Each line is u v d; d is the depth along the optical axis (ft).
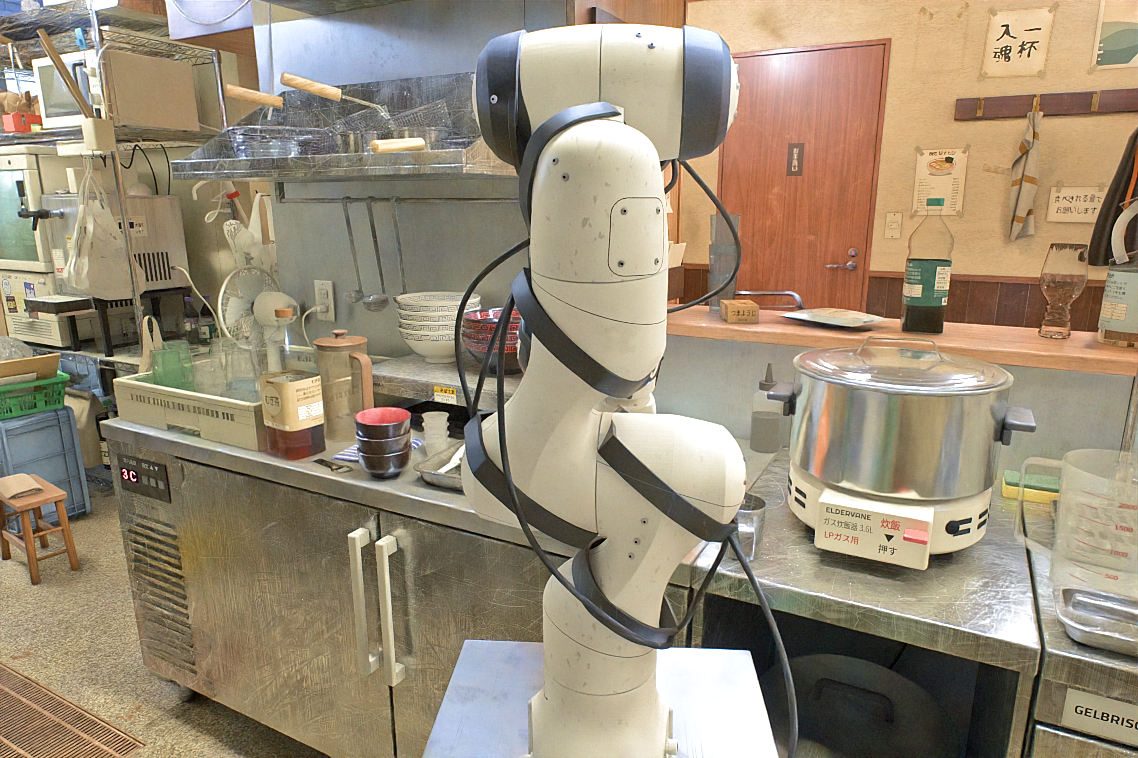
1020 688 2.916
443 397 5.171
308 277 7.079
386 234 6.497
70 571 8.649
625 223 1.693
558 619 2.129
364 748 4.991
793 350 4.999
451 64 5.804
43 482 8.789
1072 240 10.410
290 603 5.038
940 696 5.027
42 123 9.619
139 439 5.481
